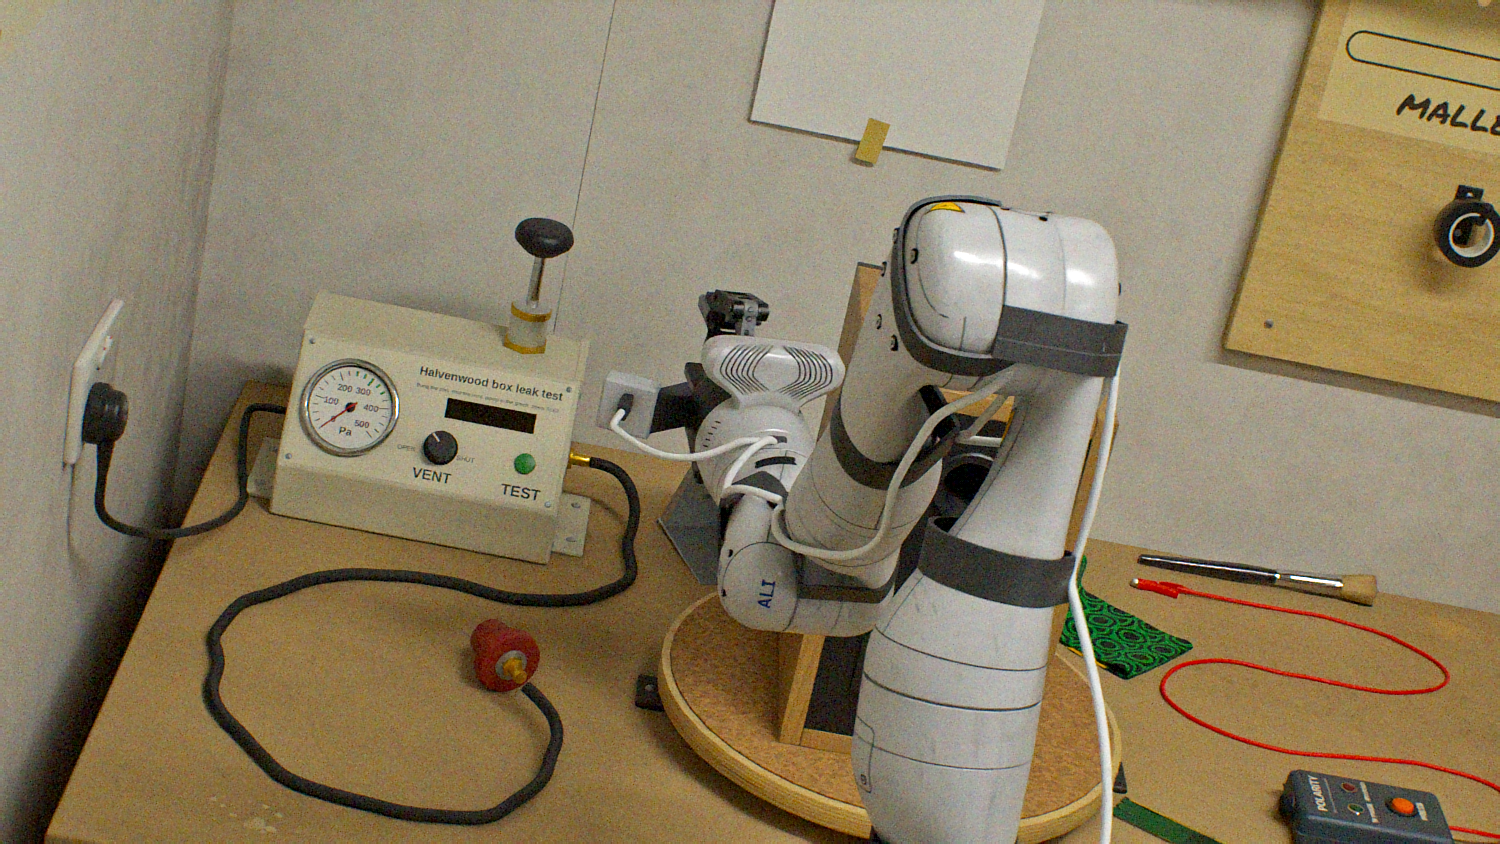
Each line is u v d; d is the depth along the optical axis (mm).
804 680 1862
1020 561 1341
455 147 2239
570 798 1841
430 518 2112
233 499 2125
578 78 2214
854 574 1546
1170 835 1948
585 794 1850
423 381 2121
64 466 1810
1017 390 1345
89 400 1794
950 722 1347
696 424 1760
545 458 2118
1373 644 2295
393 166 2246
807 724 1877
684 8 2189
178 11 1923
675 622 2011
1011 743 1360
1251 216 2255
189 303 2255
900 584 1832
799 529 1530
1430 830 1970
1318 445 2339
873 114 2217
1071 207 2254
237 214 2265
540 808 1823
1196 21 2188
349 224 2267
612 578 2133
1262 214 2236
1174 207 2252
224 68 2201
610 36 2199
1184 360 2308
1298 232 2239
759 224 2263
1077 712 2005
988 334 1312
